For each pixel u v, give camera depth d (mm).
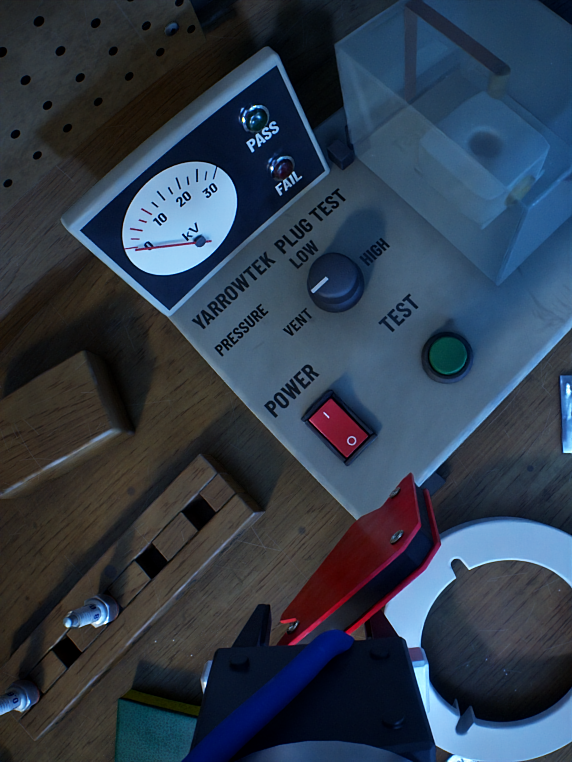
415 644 376
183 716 358
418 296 391
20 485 368
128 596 367
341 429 362
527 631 418
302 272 387
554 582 428
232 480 410
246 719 120
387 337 383
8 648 371
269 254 387
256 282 382
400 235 399
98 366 405
